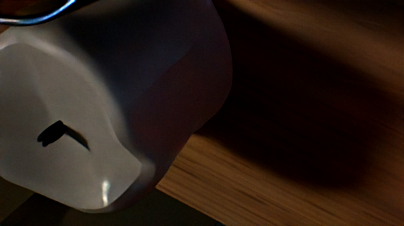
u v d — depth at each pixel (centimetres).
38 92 19.0
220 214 28.4
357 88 22.8
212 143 26.6
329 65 22.8
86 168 19.8
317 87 23.4
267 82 24.1
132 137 17.7
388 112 22.9
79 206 20.3
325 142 24.5
